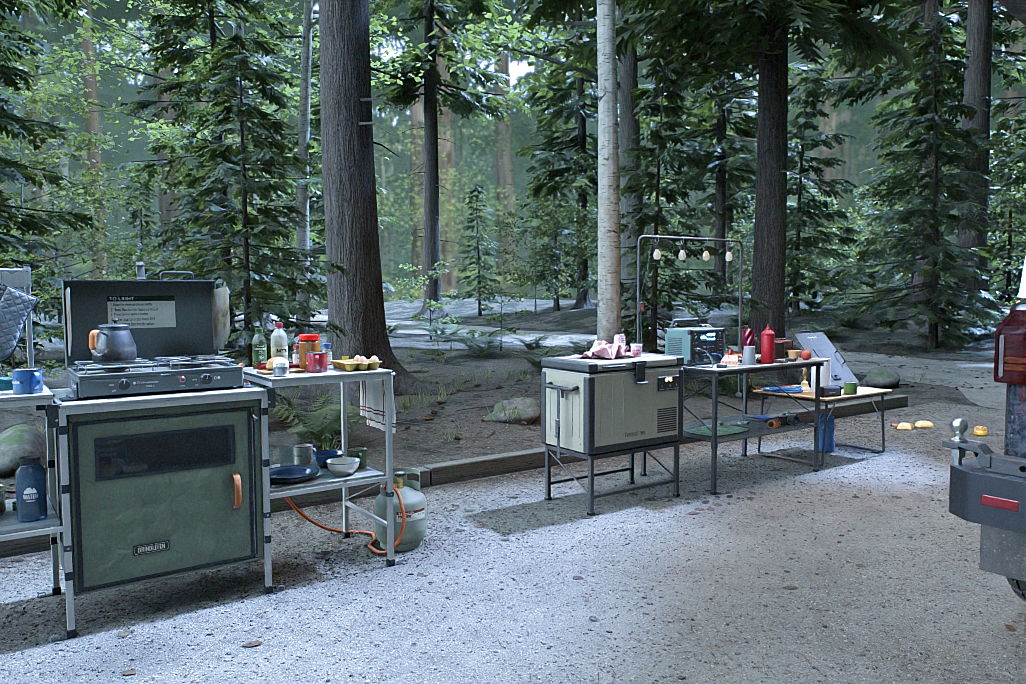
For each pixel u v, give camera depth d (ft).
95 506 9.003
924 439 20.208
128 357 9.606
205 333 10.994
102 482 9.027
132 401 9.112
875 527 12.864
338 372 10.733
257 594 10.143
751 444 19.646
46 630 9.096
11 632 9.046
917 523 13.073
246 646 8.650
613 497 14.751
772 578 10.631
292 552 11.748
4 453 15.815
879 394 18.135
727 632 8.981
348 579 10.653
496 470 16.505
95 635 8.956
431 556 11.552
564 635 8.919
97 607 9.747
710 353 15.675
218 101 20.395
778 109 31.025
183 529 9.548
